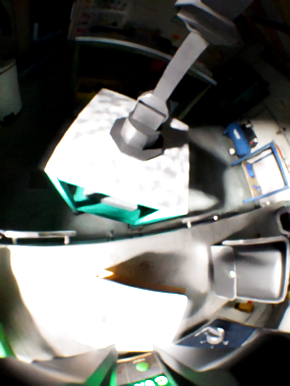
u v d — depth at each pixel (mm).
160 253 184
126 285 109
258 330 79
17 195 724
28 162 827
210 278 206
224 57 1904
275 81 1225
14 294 74
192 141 1820
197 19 60
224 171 1963
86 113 402
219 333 101
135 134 379
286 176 1274
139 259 168
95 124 405
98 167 367
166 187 448
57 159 318
